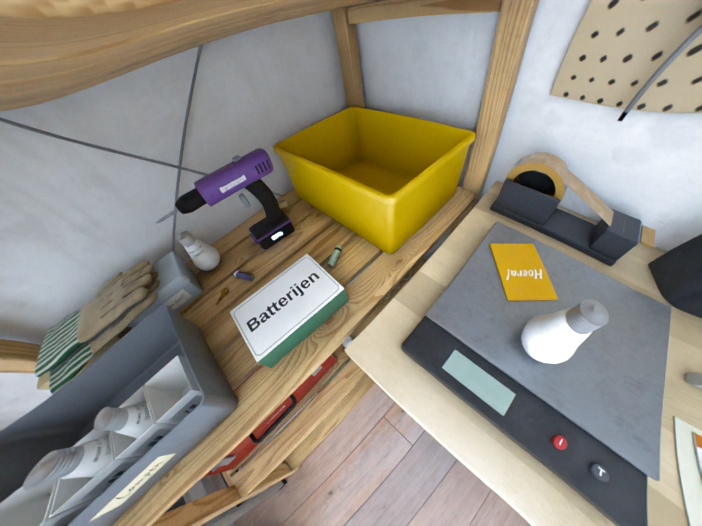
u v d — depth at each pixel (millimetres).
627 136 270
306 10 262
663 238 303
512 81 311
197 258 435
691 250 244
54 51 70
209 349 356
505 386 230
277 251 484
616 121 269
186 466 256
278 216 473
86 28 58
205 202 359
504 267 313
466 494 725
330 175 371
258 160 370
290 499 800
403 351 300
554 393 210
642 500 152
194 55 333
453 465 797
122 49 103
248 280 438
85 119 277
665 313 228
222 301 424
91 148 299
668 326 219
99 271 390
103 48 88
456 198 498
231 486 491
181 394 312
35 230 292
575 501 171
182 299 421
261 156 371
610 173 313
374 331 324
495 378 238
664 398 202
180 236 401
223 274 468
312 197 521
